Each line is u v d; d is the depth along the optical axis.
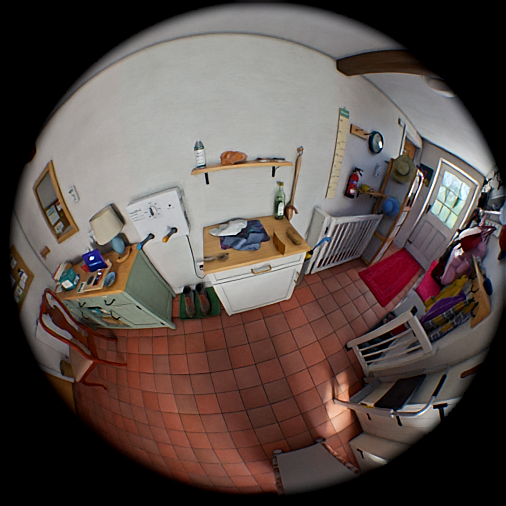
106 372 0.468
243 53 0.227
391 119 0.589
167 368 0.782
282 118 0.608
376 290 1.365
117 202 0.598
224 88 0.400
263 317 1.248
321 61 0.269
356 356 0.863
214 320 1.206
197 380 0.759
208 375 0.810
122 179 0.528
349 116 0.617
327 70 0.327
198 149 0.557
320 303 1.332
